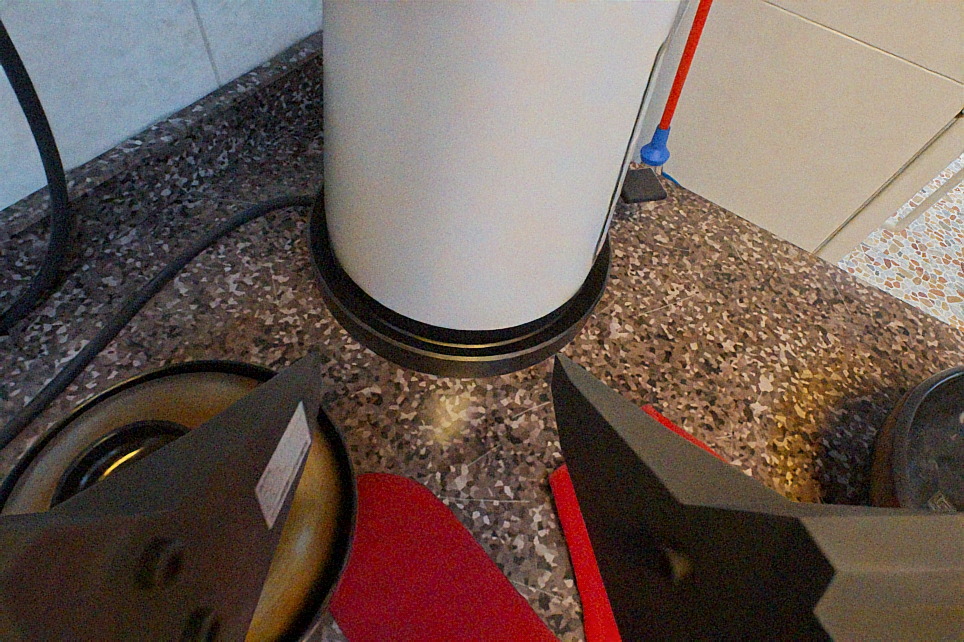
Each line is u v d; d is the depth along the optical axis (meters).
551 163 0.187
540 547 0.240
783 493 0.268
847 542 0.050
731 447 0.278
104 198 0.281
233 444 0.084
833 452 0.284
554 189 0.197
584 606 0.227
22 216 0.255
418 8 0.147
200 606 0.076
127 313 0.272
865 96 1.037
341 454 0.191
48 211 0.260
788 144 1.178
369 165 0.202
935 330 0.340
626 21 0.155
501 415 0.273
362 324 0.266
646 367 0.299
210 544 0.078
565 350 0.298
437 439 0.262
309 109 0.377
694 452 0.086
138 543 0.062
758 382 0.302
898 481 0.217
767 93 1.132
